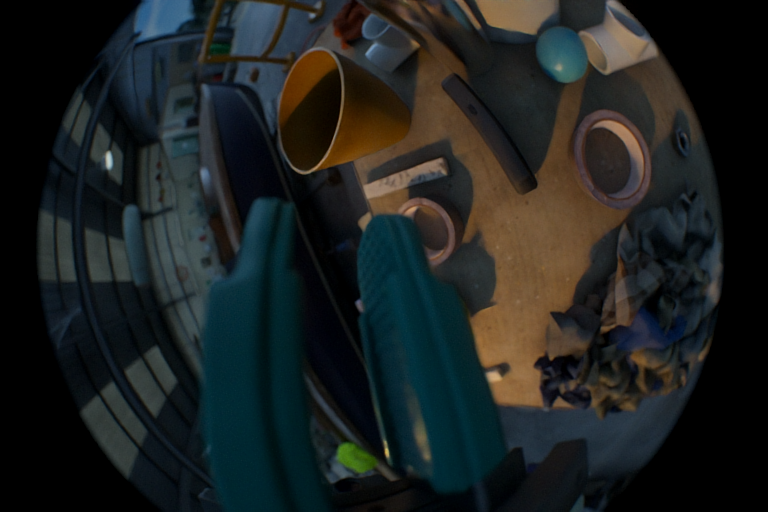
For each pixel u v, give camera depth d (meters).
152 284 4.765
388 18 0.085
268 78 1.907
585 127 0.101
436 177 0.256
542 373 0.179
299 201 1.776
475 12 0.092
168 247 5.574
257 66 2.096
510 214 0.219
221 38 2.755
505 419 1.130
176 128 3.623
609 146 0.102
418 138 0.268
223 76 4.353
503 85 0.161
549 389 0.180
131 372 1.709
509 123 0.179
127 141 2.885
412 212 0.307
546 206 0.184
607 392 0.079
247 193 0.813
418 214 0.314
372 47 0.196
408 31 0.101
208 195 0.817
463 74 0.171
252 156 0.899
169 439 0.504
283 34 1.426
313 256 1.129
